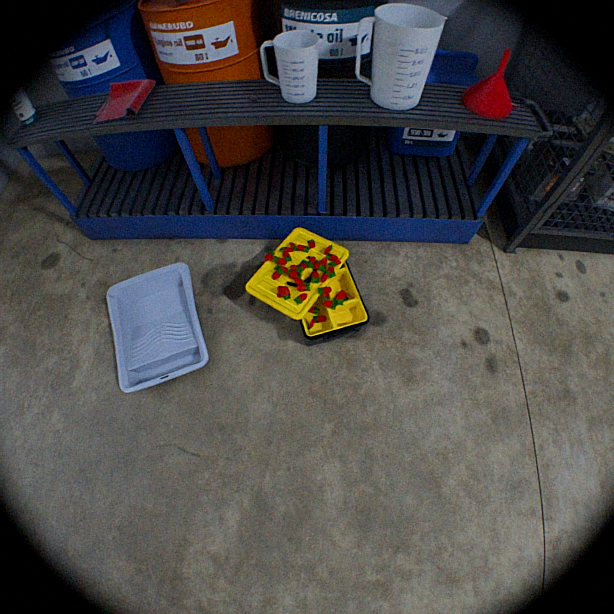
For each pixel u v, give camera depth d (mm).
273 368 1120
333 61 918
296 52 730
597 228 1196
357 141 1234
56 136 880
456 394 1070
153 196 1254
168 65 948
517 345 1138
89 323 1206
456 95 891
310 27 832
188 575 852
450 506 924
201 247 1347
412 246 1330
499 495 929
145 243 1364
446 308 1207
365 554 876
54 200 1505
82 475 970
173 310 1221
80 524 903
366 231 1283
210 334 1179
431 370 1107
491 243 1334
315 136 1172
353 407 1059
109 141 1183
